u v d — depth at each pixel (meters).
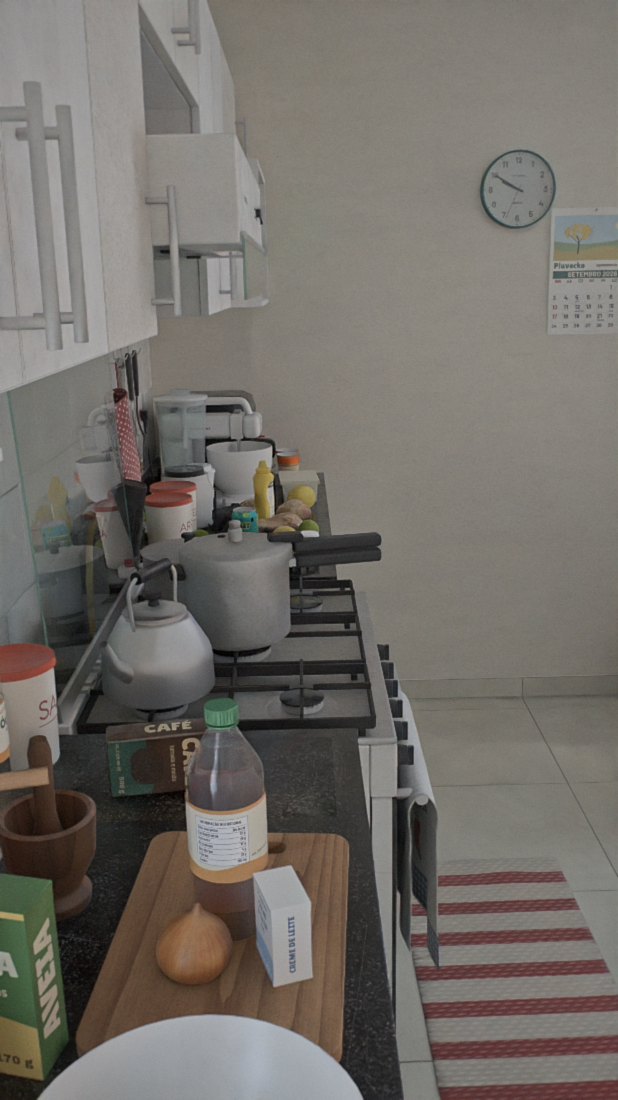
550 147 3.246
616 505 3.573
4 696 1.338
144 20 1.336
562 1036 2.068
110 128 1.036
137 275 1.189
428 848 1.759
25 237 0.704
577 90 3.199
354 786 1.332
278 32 3.147
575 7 3.133
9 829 1.077
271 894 0.931
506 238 3.322
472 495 3.560
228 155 1.287
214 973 0.920
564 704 3.687
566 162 3.258
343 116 3.216
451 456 3.521
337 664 1.753
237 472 2.926
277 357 3.424
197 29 1.641
